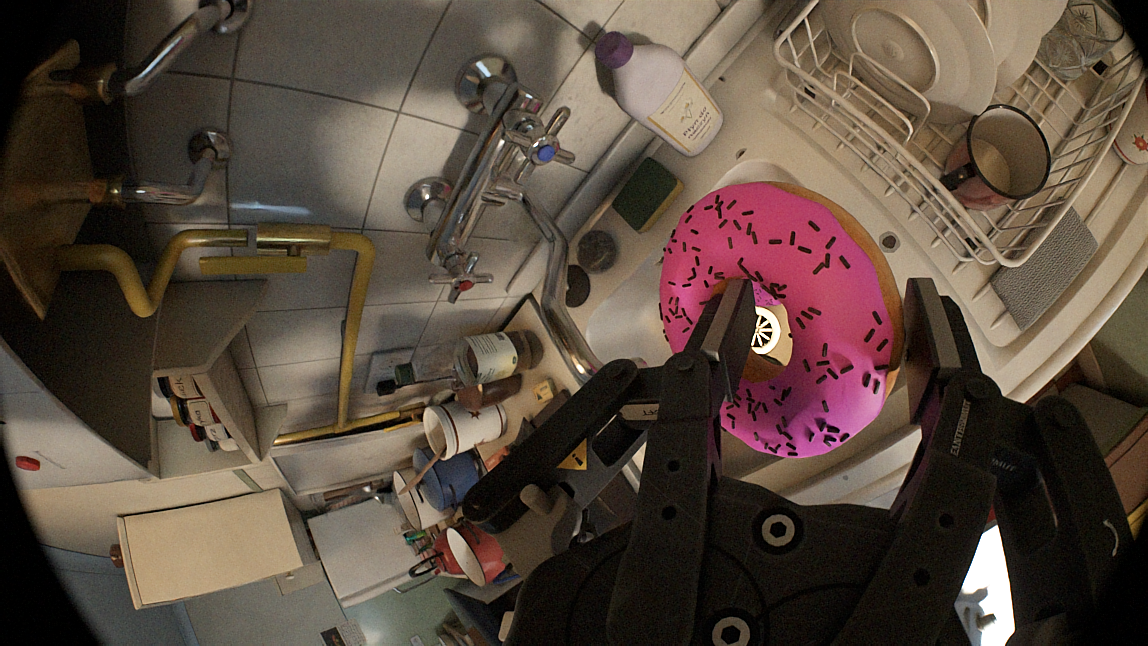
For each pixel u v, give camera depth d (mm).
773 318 511
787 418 88
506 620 250
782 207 80
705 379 72
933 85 158
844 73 220
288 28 138
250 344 328
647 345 656
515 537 62
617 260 517
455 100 273
